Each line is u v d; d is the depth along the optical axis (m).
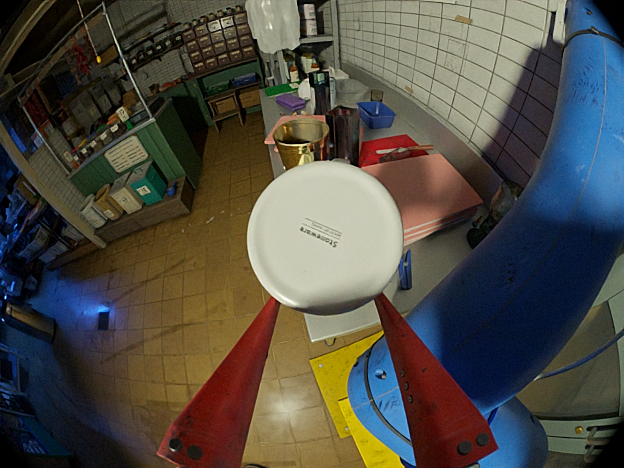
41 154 0.720
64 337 1.009
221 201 1.712
